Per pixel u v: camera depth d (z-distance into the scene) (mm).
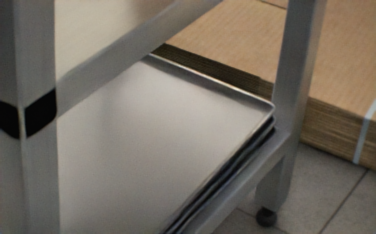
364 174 1369
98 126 1051
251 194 1312
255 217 1269
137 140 1033
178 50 1465
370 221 1275
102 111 1078
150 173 983
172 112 1085
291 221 1266
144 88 1126
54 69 567
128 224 911
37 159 596
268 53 1467
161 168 992
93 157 1001
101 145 1020
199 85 1139
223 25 1537
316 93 1374
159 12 667
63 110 599
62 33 631
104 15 657
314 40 1043
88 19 650
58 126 1046
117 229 903
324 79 1410
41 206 628
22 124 562
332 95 1372
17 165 590
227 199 1005
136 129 1051
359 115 1334
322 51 1486
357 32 1553
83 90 612
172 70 1159
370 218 1281
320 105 1364
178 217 947
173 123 1066
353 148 1377
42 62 551
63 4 668
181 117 1078
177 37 1491
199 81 1141
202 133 1053
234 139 1047
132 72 1156
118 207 932
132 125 1057
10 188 612
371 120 1327
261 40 1502
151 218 921
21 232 635
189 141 1038
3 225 647
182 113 1085
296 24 1025
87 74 607
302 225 1260
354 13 1614
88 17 653
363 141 1353
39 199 621
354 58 1474
